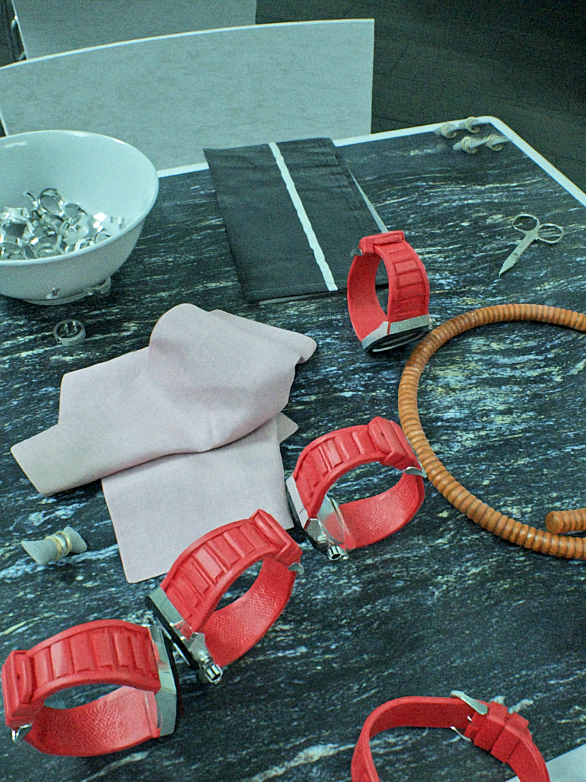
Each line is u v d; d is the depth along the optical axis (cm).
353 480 44.6
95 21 126.0
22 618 37.9
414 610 39.0
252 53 86.1
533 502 43.9
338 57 88.6
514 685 36.4
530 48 276.4
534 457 46.2
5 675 29.3
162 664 30.8
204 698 35.5
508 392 49.9
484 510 42.0
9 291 49.4
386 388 49.8
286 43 86.6
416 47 272.5
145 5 125.9
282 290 55.5
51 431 46.0
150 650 30.9
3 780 32.6
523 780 32.6
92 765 33.2
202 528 41.5
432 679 36.5
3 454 45.0
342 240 60.0
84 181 57.8
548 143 227.2
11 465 44.5
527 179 68.2
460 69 260.9
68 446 44.5
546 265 59.5
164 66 83.5
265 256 58.2
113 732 33.9
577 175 215.0
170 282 56.5
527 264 59.5
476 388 50.0
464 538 42.1
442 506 43.5
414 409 47.1
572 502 44.0
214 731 34.5
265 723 34.8
